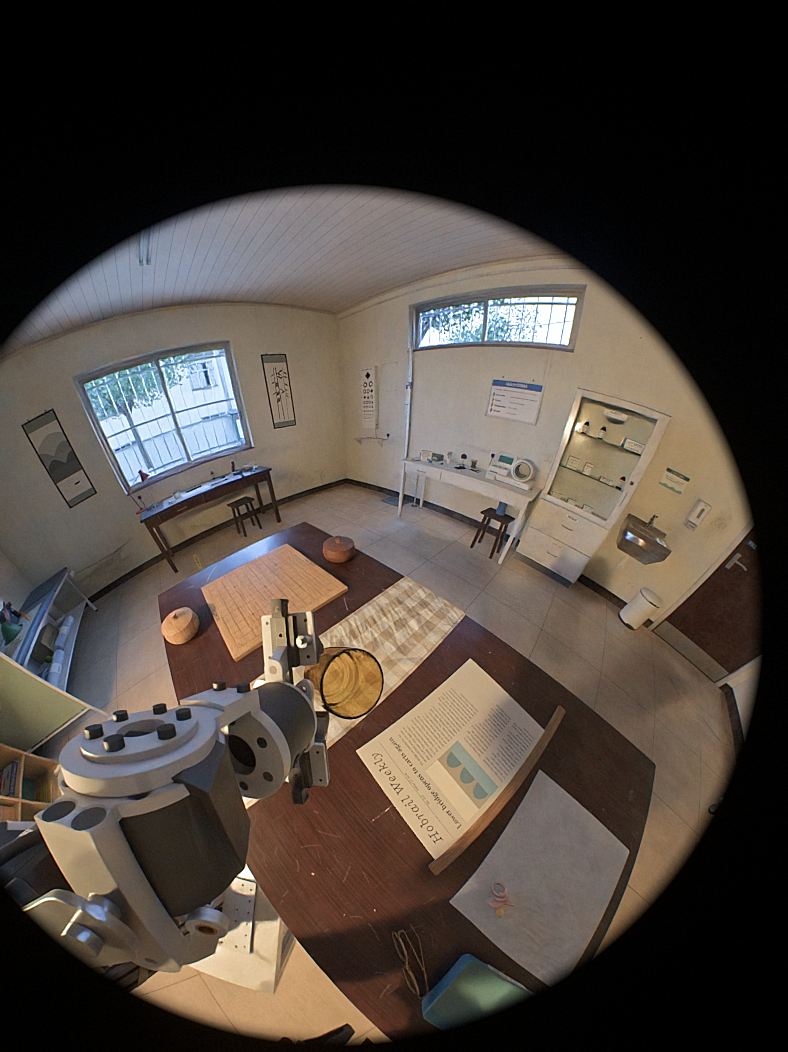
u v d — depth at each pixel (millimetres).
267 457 2760
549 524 1522
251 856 287
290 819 337
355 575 805
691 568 708
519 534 2017
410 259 728
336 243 597
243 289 1027
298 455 3023
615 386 633
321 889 248
